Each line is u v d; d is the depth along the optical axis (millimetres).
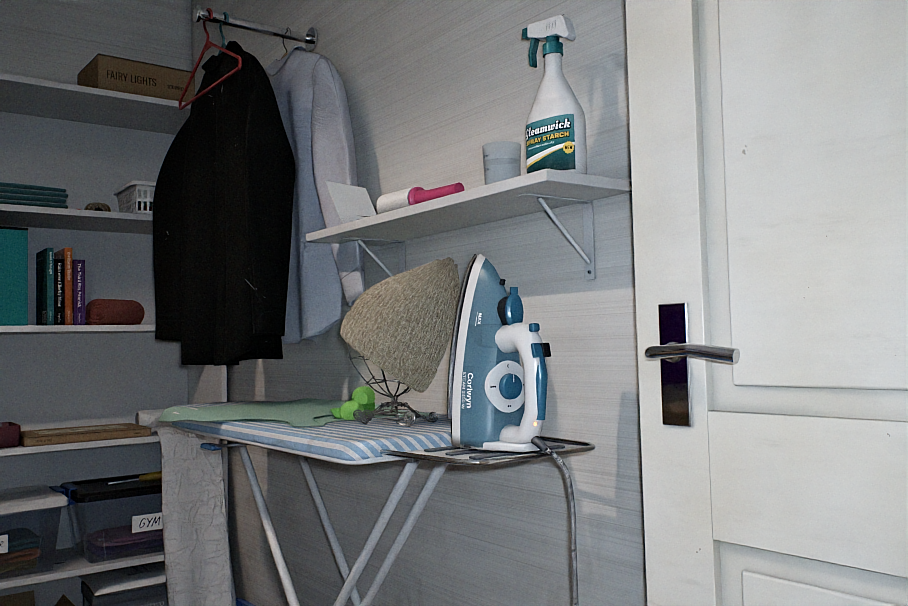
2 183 2316
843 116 857
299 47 2109
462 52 1683
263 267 1776
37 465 2601
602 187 1270
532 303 1505
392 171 1894
